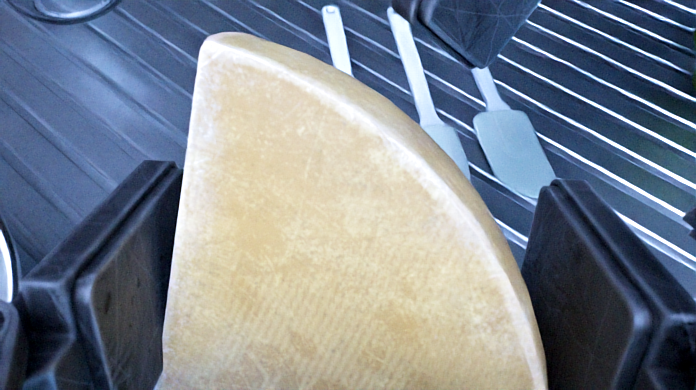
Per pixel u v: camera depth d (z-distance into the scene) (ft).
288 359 0.269
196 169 0.256
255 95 0.242
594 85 1.527
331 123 0.238
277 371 0.272
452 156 1.298
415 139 0.248
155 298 0.271
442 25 0.263
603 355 0.222
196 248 0.266
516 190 1.274
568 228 0.264
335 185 0.244
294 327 0.264
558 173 1.333
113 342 0.226
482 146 1.355
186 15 1.659
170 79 1.489
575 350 0.249
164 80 1.504
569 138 1.404
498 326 0.243
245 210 0.256
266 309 0.265
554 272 0.279
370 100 0.252
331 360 0.264
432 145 0.264
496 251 0.242
